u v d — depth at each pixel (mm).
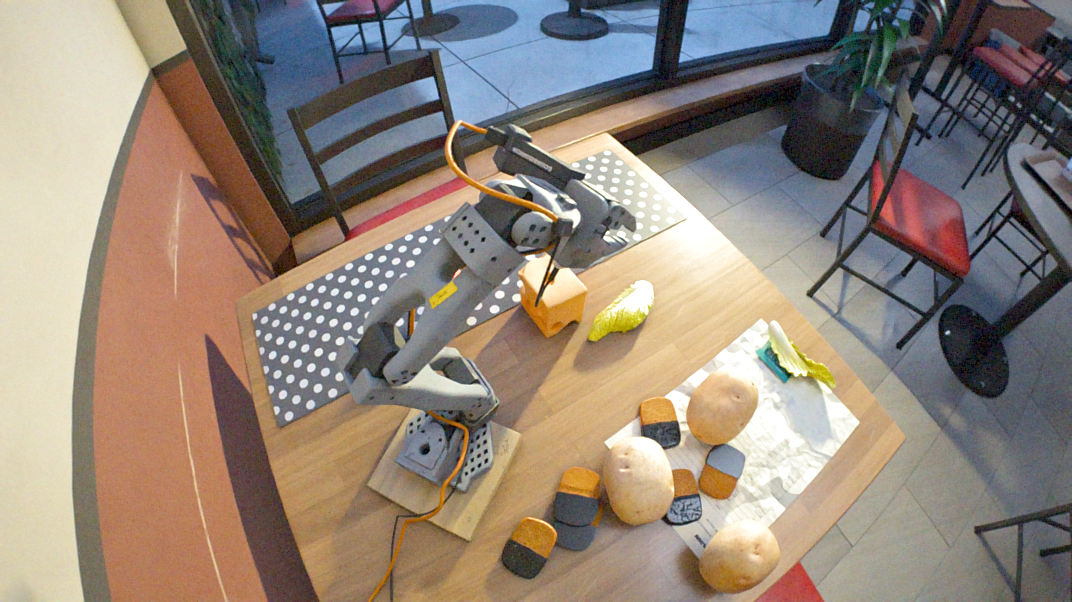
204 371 589
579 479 486
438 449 437
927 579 925
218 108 910
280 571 499
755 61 1915
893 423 509
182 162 804
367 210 1385
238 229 1103
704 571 397
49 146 323
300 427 538
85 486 245
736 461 493
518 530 458
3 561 136
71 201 356
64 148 355
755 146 2021
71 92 383
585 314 626
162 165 683
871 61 1282
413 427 505
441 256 312
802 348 584
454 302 297
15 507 164
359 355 323
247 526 488
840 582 975
